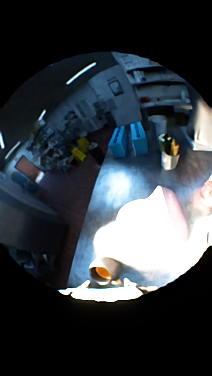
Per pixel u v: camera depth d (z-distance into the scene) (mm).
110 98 1569
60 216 1635
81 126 4188
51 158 2802
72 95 2487
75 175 2323
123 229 248
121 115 1974
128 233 231
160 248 148
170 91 765
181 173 247
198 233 97
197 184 183
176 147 209
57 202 2012
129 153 465
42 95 1109
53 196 2304
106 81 1125
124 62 443
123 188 351
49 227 951
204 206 128
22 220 596
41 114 2308
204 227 92
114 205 324
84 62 575
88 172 2089
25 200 1049
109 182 408
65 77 942
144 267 127
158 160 341
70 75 959
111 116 2856
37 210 1180
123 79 1002
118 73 868
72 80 1313
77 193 1819
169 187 251
